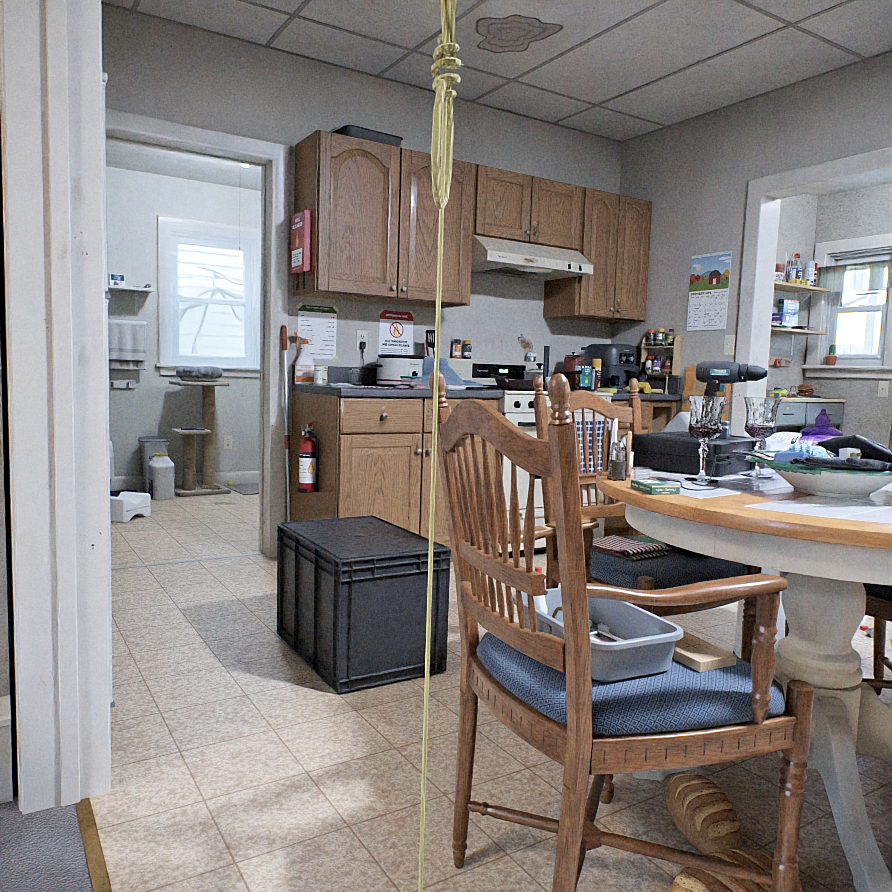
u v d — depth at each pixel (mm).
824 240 5664
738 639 2636
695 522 1495
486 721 2125
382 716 2135
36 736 1618
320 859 1504
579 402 2370
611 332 5039
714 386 1971
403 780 1804
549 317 4680
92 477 1625
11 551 1635
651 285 4729
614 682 1229
